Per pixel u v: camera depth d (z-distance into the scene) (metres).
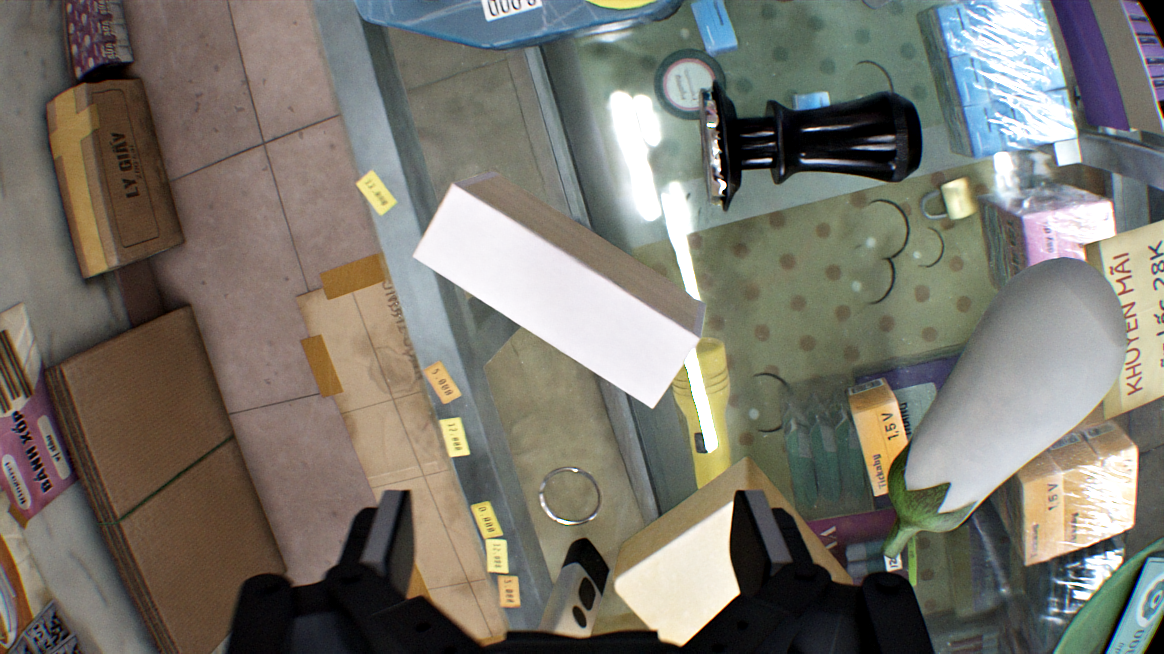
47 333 1.248
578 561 0.459
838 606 0.184
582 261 0.377
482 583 1.580
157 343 1.434
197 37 1.417
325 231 1.463
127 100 1.405
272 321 1.528
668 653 0.154
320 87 1.399
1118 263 0.388
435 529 1.568
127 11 1.429
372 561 0.194
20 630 0.988
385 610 0.168
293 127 1.426
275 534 1.652
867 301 0.898
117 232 1.333
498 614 1.592
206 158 1.473
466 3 0.383
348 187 1.435
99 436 1.240
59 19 1.332
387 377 1.506
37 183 1.266
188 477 1.441
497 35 0.385
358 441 1.551
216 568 1.453
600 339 0.381
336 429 1.559
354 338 1.499
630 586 0.439
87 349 1.342
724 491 0.434
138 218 1.394
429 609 0.169
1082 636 0.439
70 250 1.338
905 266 0.880
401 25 0.392
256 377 1.565
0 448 1.079
